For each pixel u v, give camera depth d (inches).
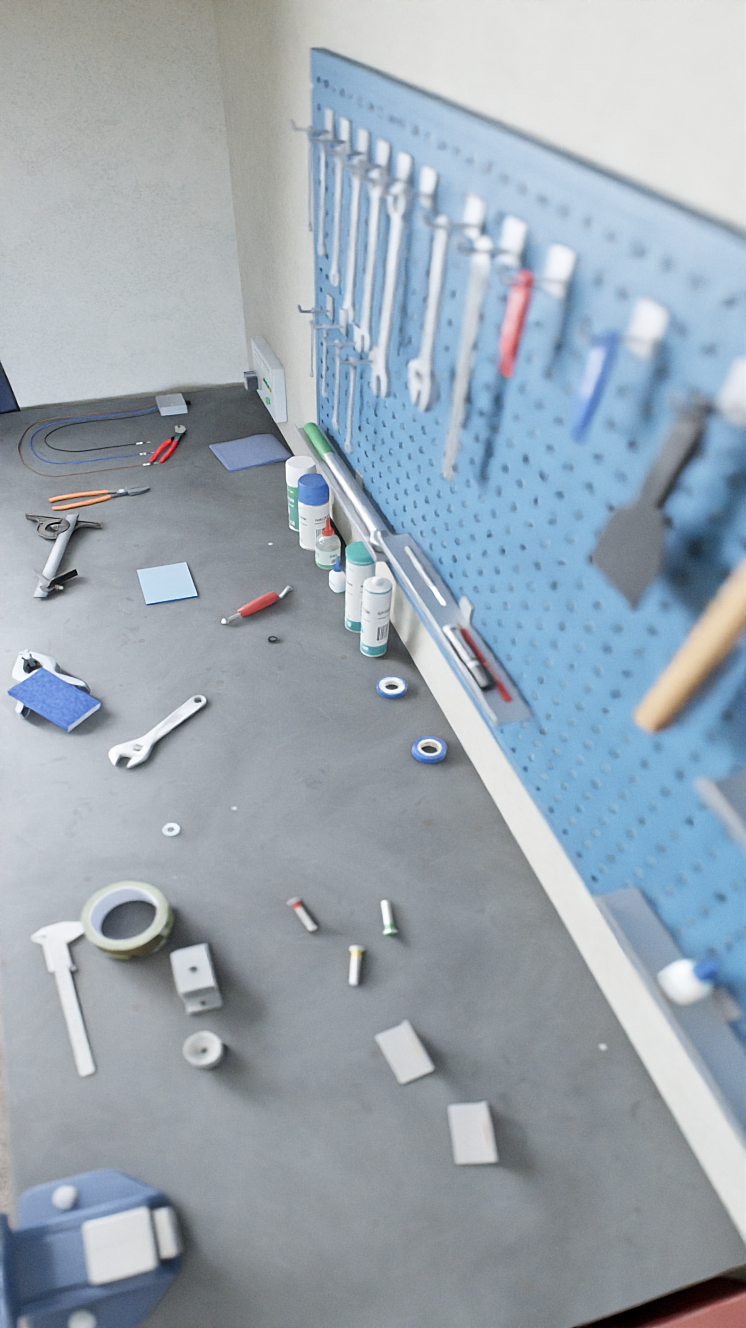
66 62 62.32
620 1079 38.41
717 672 22.58
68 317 80.03
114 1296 31.52
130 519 71.20
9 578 65.13
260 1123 36.85
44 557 67.16
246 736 53.61
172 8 61.09
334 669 58.19
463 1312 31.75
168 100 66.48
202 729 53.99
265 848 47.50
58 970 41.76
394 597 59.34
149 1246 30.32
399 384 43.81
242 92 60.88
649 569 23.70
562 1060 39.03
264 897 45.21
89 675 57.44
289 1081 38.20
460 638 41.45
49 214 71.56
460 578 43.15
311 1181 35.17
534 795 41.34
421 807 49.73
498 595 38.91
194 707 55.03
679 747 27.52
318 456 59.36
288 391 74.28
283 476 76.52
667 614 26.11
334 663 58.63
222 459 78.05
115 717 54.64
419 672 58.08
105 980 41.63
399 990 41.49
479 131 28.53
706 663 21.70
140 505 72.78
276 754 52.56
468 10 28.36
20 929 43.57
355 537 65.44
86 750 52.57
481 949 43.15
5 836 47.79
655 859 31.15
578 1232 33.84
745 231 19.47
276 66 51.21
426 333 34.63
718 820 26.44
